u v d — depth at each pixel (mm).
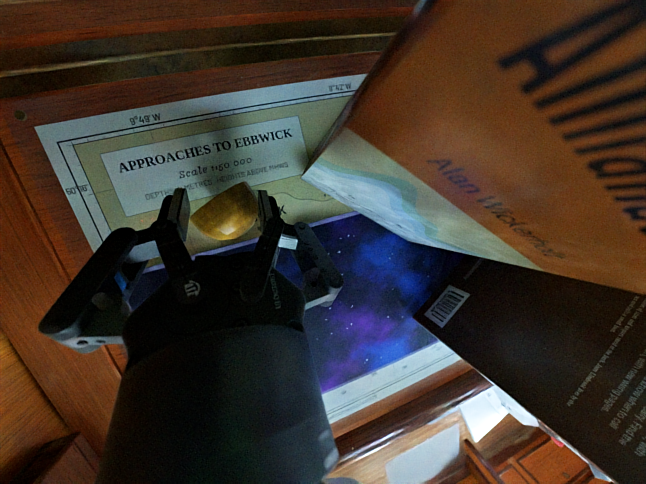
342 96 208
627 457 103
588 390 128
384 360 272
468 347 198
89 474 175
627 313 138
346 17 197
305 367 77
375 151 85
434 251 263
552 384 142
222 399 54
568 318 159
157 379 57
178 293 88
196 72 175
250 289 98
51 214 165
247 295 96
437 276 271
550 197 58
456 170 70
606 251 68
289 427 57
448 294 254
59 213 167
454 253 271
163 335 83
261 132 196
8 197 157
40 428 177
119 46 158
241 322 93
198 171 188
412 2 204
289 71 193
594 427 117
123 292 104
